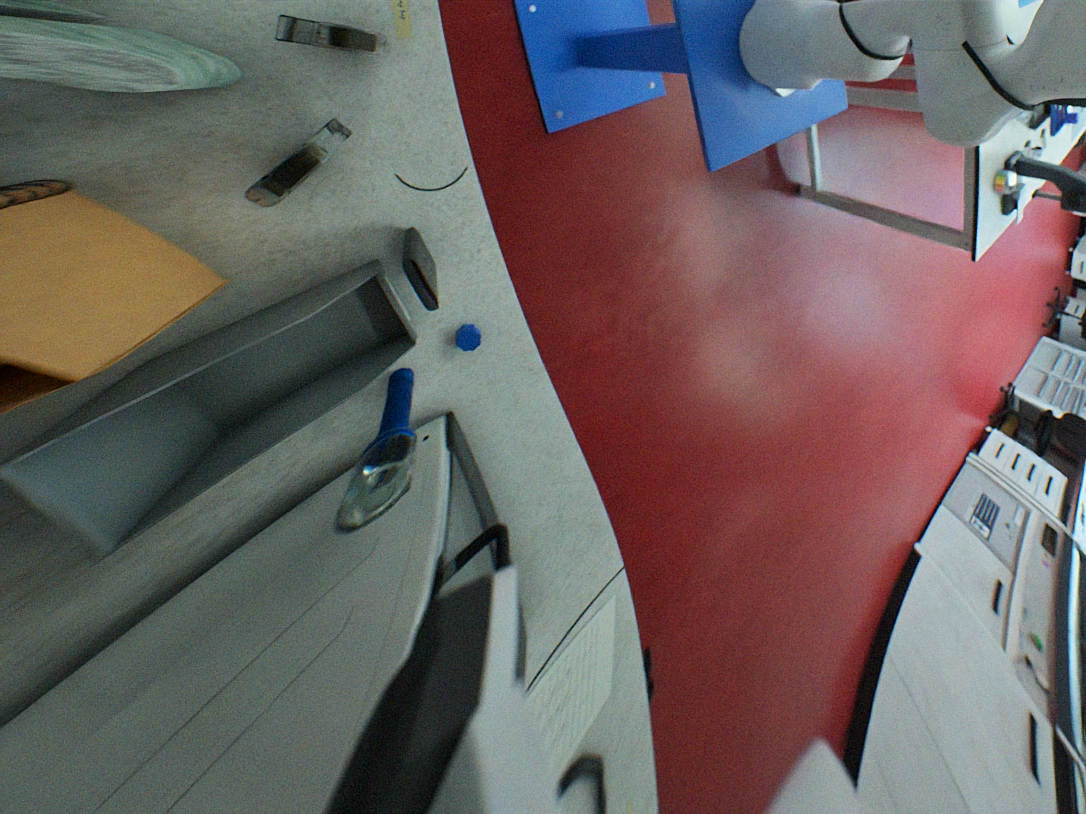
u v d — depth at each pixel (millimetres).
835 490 2652
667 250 1721
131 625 383
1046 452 4619
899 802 2736
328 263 412
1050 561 3412
